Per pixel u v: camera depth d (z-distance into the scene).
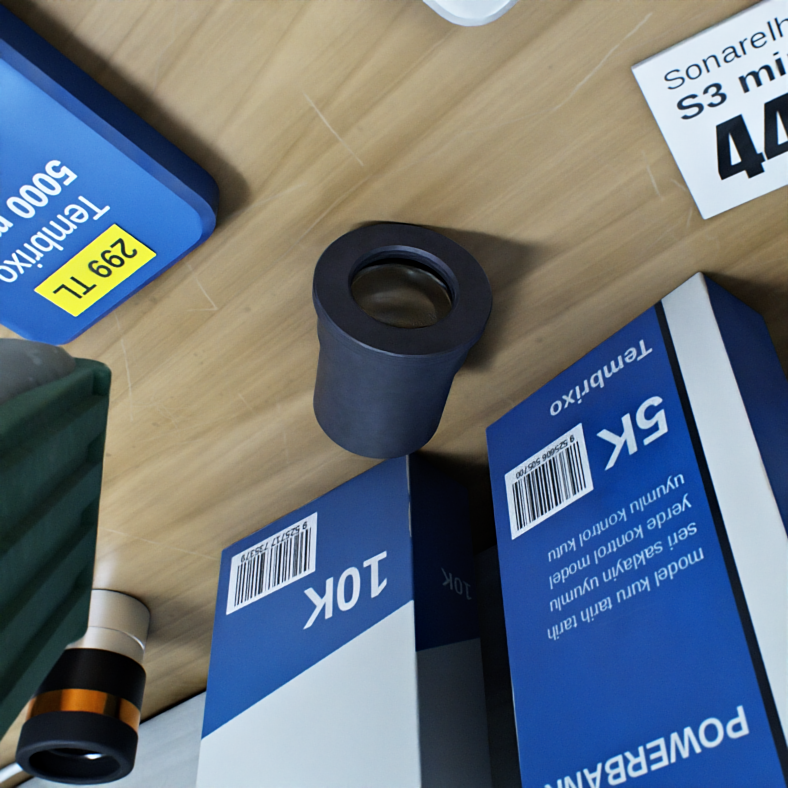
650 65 0.194
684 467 0.215
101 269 0.216
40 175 0.197
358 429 0.230
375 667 0.250
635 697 0.200
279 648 0.280
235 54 0.193
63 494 0.060
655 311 0.243
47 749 0.325
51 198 0.202
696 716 0.187
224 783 0.267
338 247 0.217
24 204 0.202
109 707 0.317
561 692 0.216
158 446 0.284
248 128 0.205
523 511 0.251
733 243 0.231
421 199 0.220
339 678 0.257
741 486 0.200
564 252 0.232
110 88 0.198
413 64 0.195
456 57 0.194
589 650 0.215
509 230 0.227
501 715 0.283
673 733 0.189
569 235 0.228
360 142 0.208
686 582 0.201
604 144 0.209
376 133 0.207
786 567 0.185
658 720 0.193
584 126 0.206
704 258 0.234
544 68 0.196
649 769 0.190
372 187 0.217
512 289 0.240
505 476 0.263
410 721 0.234
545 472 0.251
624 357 0.245
